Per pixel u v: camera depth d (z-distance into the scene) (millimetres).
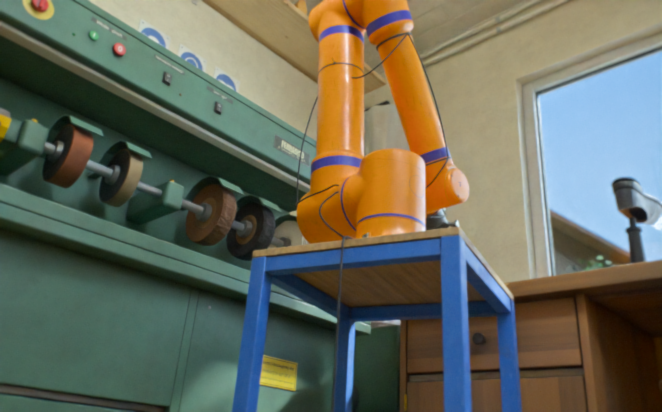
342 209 1389
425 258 1049
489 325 1654
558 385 1473
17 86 1628
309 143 2075
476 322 1684
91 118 1764
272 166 1945
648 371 1755
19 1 1401
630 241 1634
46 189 1620
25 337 1144
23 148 1390
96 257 1286
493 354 1617
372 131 2565
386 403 1930
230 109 1822
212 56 2403
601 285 1447
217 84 1807
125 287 1319
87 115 1750
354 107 1553
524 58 2646
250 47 2586
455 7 2816
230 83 2440
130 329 1305
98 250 1240
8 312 1132
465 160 2671
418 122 1565
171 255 1354
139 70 1606
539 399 1492
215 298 1491
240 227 1844
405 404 1745
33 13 1419
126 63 1581
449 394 924
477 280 1142
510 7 2793
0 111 1361
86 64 1521
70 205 1659
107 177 1562
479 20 2884
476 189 2574
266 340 1583
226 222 1713
